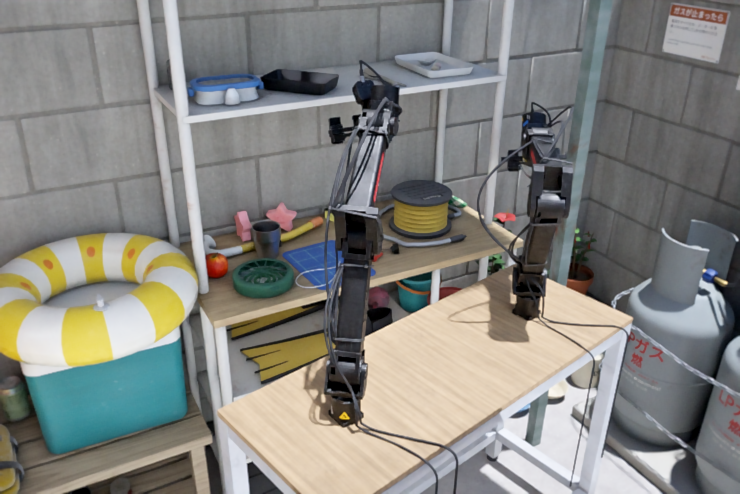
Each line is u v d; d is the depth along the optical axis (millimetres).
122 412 1775
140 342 1516
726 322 2118
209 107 1615
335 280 1349
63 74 1682
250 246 1951
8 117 1667
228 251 1920
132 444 1783
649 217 2535
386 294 2135
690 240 2231
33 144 1714
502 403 1464
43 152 1733
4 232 1767
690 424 2261
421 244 1990
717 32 2143
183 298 1605
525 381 1530
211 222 2033
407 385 1514
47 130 1716
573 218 1987
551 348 1642
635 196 2572
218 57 1844
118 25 1696
